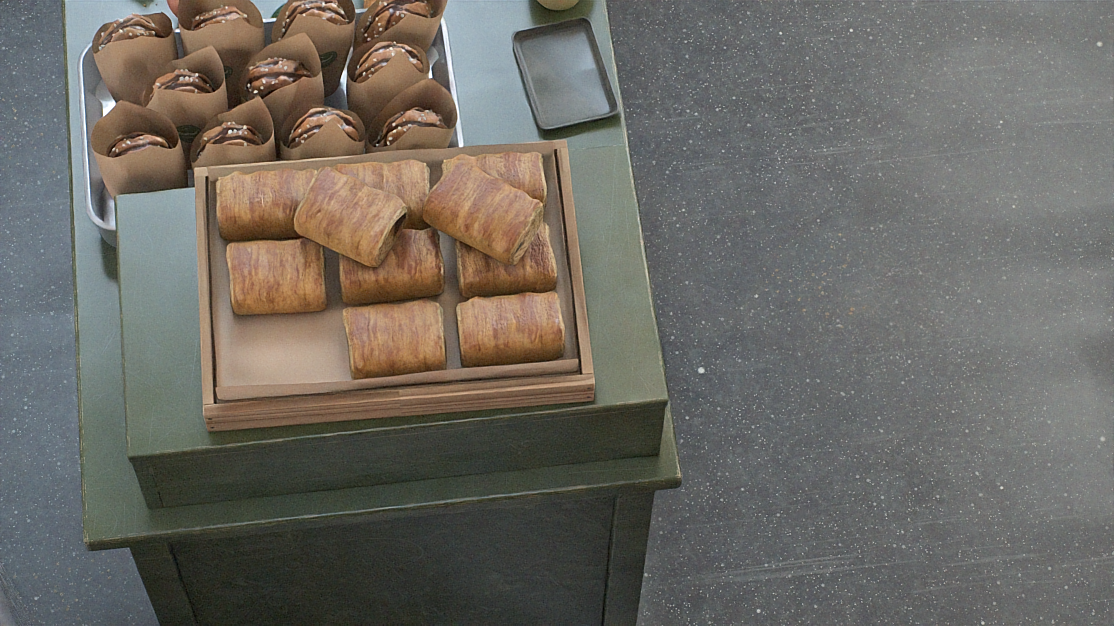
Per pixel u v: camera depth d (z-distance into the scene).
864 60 4.014
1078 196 3.902
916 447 3.704
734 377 3.754
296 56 2.767
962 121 3.963
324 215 2.514
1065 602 3.594
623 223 2.665
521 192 2.531
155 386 2.572
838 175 3.916
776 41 4.029
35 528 3.632
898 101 3.979
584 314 2.564
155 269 2.635
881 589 3.601
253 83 2.747
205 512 2.670
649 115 3.963
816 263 3.844
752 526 3.644
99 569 3.604
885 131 3.953
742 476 3.680
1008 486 3.676
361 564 2.939
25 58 4.002
